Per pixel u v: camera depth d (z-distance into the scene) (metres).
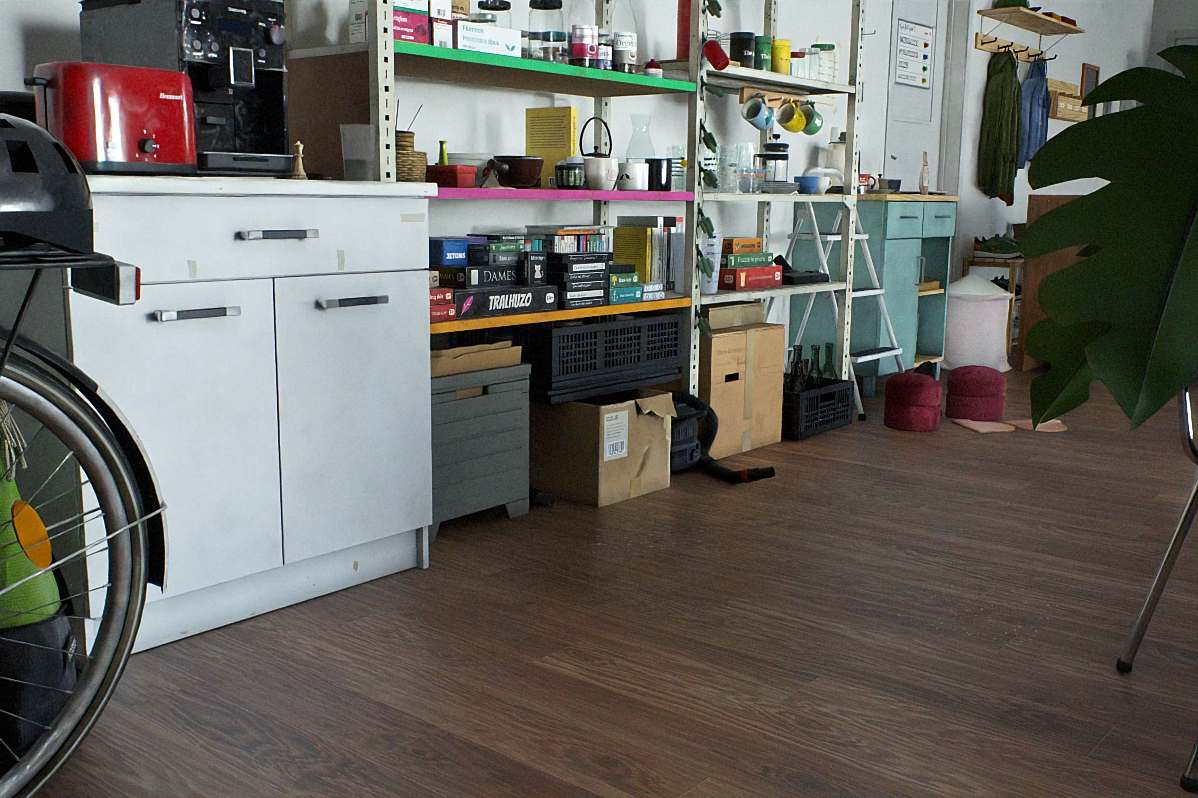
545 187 3.479
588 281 3.219
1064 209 0.857
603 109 3.734
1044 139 7.139
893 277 4.979
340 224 2.335
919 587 2.563
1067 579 2.629
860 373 5.026
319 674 2.061
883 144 5.722
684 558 2.749
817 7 5.094
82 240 1.321
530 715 1.908
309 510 2.360
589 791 1.666
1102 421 4.535
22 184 1.246
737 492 3.373
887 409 4.364
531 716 1.905
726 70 3.598
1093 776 1.727
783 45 3.884
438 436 2.821
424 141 3.466
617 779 1.702
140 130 2.006
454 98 3.537
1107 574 2.668
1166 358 0.905
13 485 1.854
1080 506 3.262
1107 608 2.444
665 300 3.495
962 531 3.001
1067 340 0.996
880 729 1.873
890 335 4.813
